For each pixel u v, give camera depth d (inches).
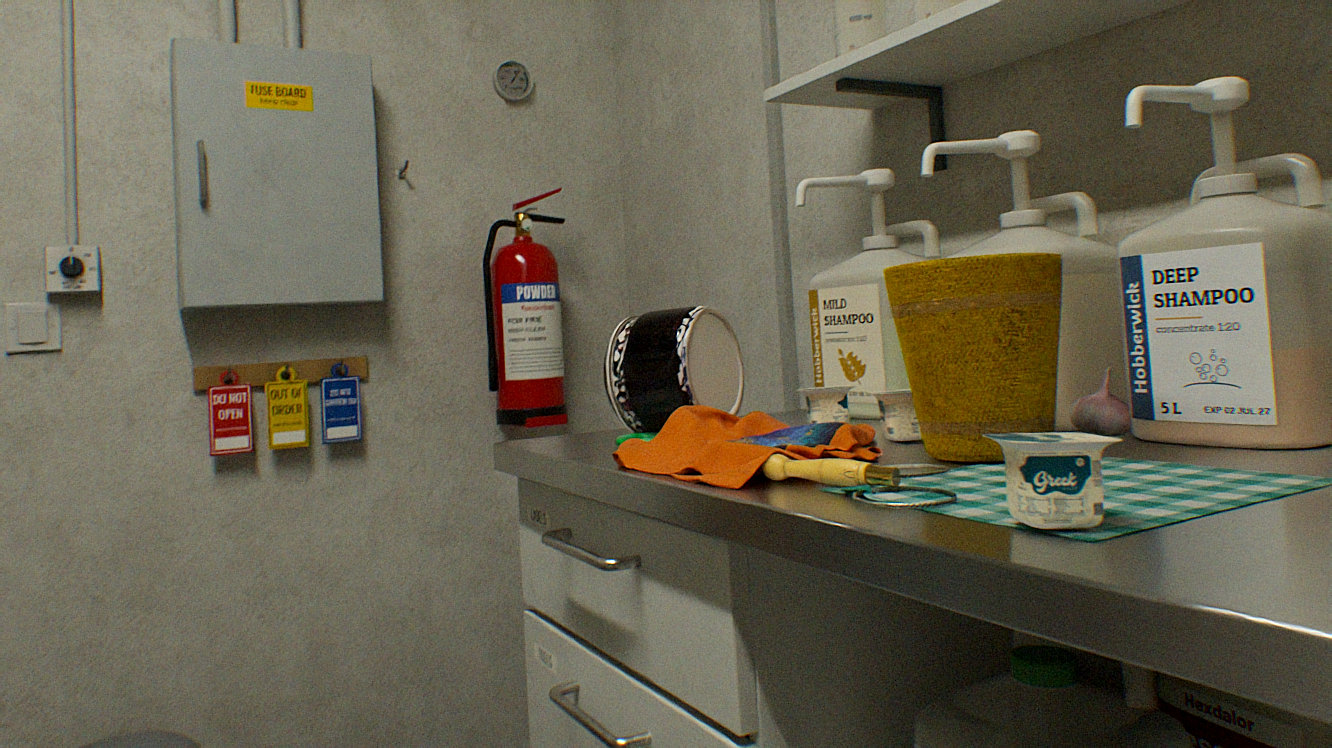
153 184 68.75
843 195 59.68
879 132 56.70
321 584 72.31
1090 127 44.32
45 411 64.66
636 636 35.22
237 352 70.62
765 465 29.59
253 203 67.80
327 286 69.78
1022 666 27.75
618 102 86.91
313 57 70.46
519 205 77.33
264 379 70.85
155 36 69.46
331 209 70.29
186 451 68.60
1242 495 23.59
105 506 65.97
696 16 74.54
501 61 82.09
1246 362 30.91
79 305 66.05
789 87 51.19
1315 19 35.58
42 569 63.93
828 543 23.60
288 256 68.65
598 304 84.91
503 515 79.40
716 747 30.48
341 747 72.20
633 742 34.07
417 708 75.07
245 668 69.45
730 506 27.46
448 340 78.16
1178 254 32.79
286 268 68.53
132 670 66.02
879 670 31.89
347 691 72.68
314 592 72.04
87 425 65.79
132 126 68.36
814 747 30.44
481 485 78.68
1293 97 36.37
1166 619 15.82
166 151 69.30
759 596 29.85
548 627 42.93
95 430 66.00
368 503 74.32
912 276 31.74
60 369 65.25
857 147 58.43
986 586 19.23
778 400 66.39
